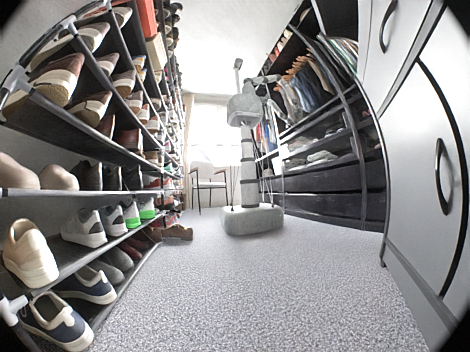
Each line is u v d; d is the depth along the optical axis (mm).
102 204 458
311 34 670
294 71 1187
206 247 692
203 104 2797
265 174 2011
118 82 227
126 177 437
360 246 333
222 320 174
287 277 342
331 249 433
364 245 321
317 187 937
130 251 395
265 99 1469
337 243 463
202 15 736
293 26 700
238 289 316
